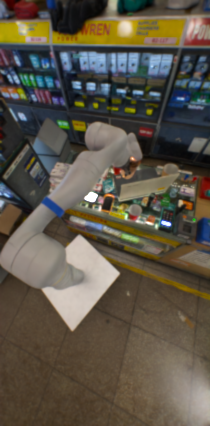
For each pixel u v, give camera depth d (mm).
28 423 1279
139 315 1527
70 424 1253
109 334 1485
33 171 1649
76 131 2406
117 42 1378
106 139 337
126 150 472
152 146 2175
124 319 1525
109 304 1593
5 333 1573
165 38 1269
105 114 2021
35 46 1615
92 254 972
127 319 1522
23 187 1576
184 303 1533
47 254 257
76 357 1434
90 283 900
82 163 314
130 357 1396
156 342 1424
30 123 2609
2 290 1758
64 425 1254
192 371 1317
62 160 1839
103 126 343
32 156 1574
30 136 2923
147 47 1327
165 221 972
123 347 1432
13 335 1559
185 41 1238
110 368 1377
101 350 1438
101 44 1420
